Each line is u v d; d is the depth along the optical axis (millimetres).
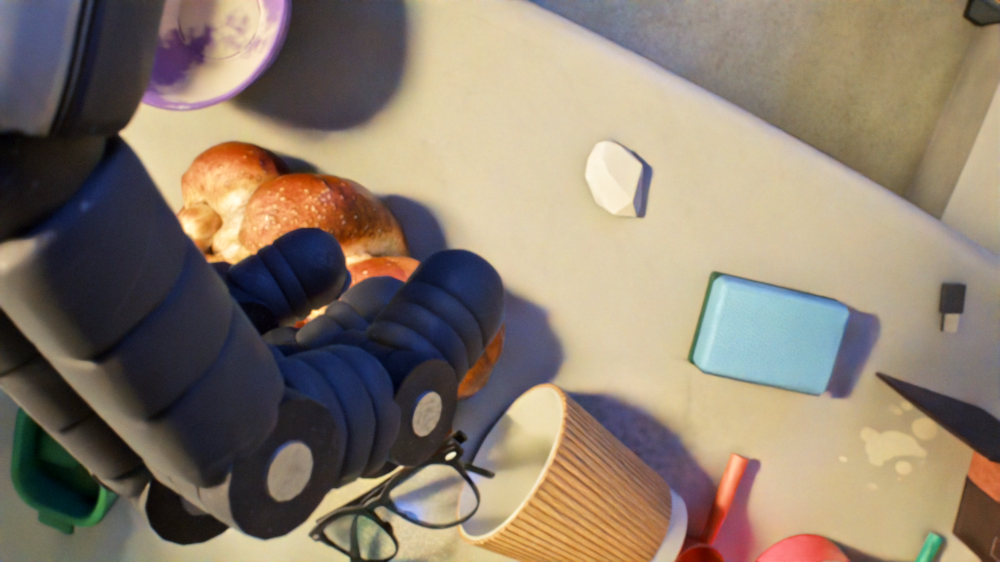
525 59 470
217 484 92
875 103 1379
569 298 500
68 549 513
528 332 503
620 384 513
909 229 506
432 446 128
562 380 510
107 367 76
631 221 493
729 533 540
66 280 69
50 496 481
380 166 477
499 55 469
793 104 1370
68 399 99
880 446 535
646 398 516
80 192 69
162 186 470
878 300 514
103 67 63
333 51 462
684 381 516
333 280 194
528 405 499
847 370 522
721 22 1335
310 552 523
